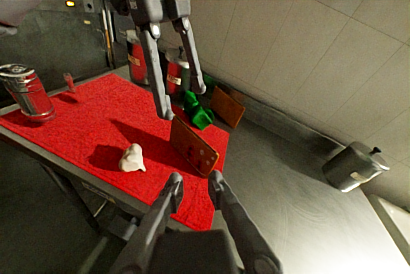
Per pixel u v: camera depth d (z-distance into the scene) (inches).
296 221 16.60
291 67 22.73
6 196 35.40
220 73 26.78
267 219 15.53
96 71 70.03
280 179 20.46
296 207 18.00
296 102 25.33
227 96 23.61
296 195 19.39
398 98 20.66
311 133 26.45
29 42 44.65
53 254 31.74
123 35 91.11
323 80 22.33
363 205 22.85
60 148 13.14
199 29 23.93
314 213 18.32
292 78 23.52
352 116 23.75
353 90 21.82
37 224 33.98
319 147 27.43
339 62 20.57
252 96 27.23
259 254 3.15
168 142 17.89
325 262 14.46
